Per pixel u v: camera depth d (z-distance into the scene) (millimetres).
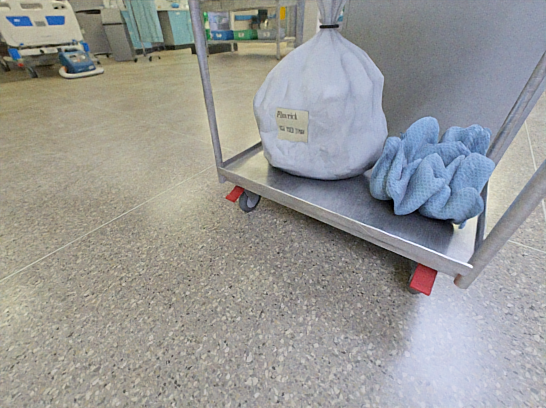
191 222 780
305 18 5033
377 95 527
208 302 553
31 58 3515
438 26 853
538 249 632
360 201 557
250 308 536
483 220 470
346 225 498
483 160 465
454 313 508
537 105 1555
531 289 543
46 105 2145
